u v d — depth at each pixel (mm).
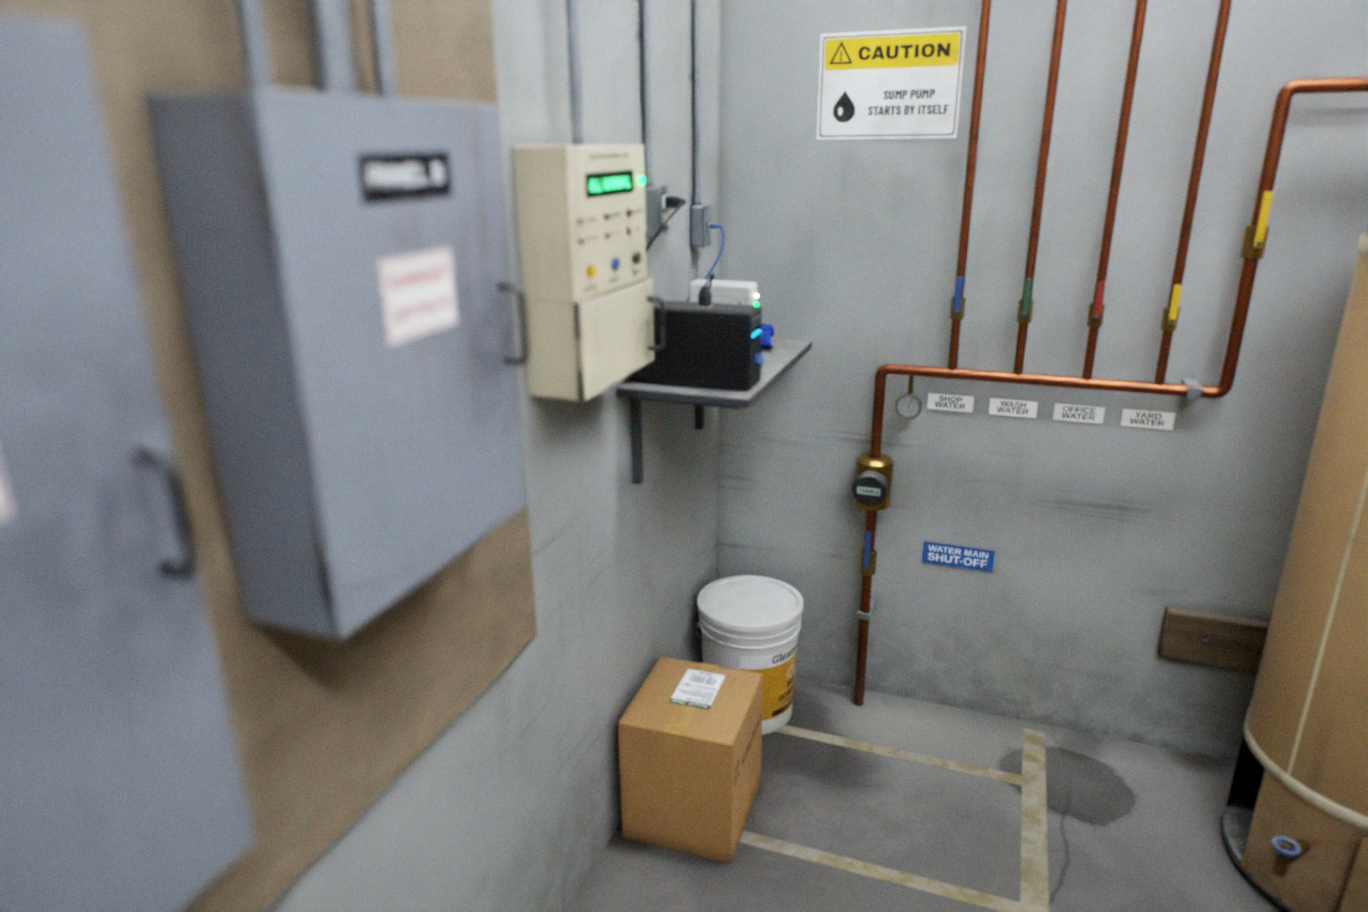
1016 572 2489
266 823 1063
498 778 1626
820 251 2398
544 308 1513
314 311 866
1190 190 1981
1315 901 1892
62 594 659
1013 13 2068
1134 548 2355
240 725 1009
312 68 1004
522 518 1568
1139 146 2064
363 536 970
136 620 719
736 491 2717
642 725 2070
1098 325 2129
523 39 1438
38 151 609
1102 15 2009
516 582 1573
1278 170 1985
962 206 2164
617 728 2158
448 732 1451
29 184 606
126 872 736
